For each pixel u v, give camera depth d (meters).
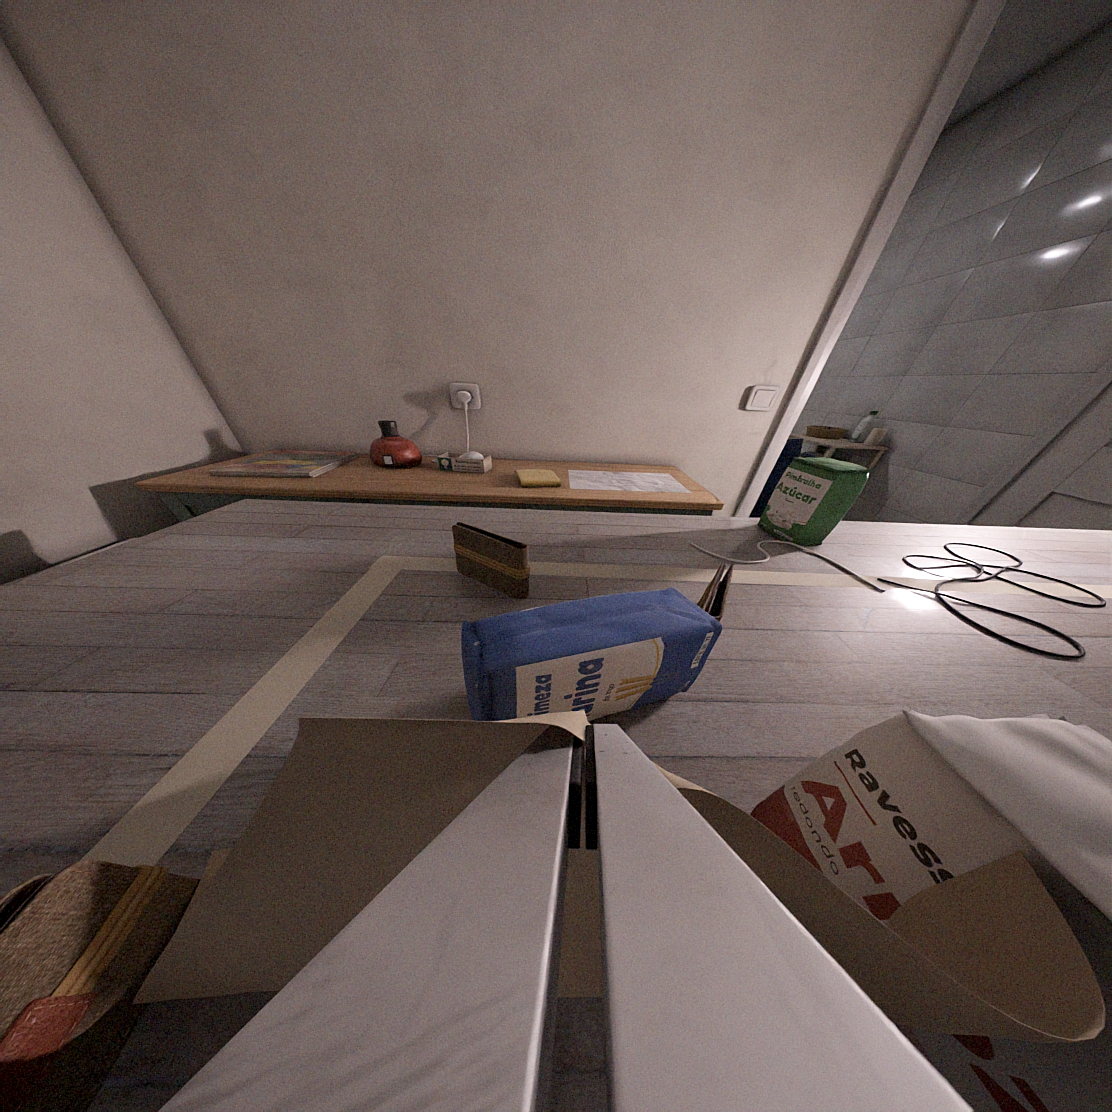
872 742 0.122
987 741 0.101
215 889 0.107
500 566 0.374
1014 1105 0.081
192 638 0.313
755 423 1.049
